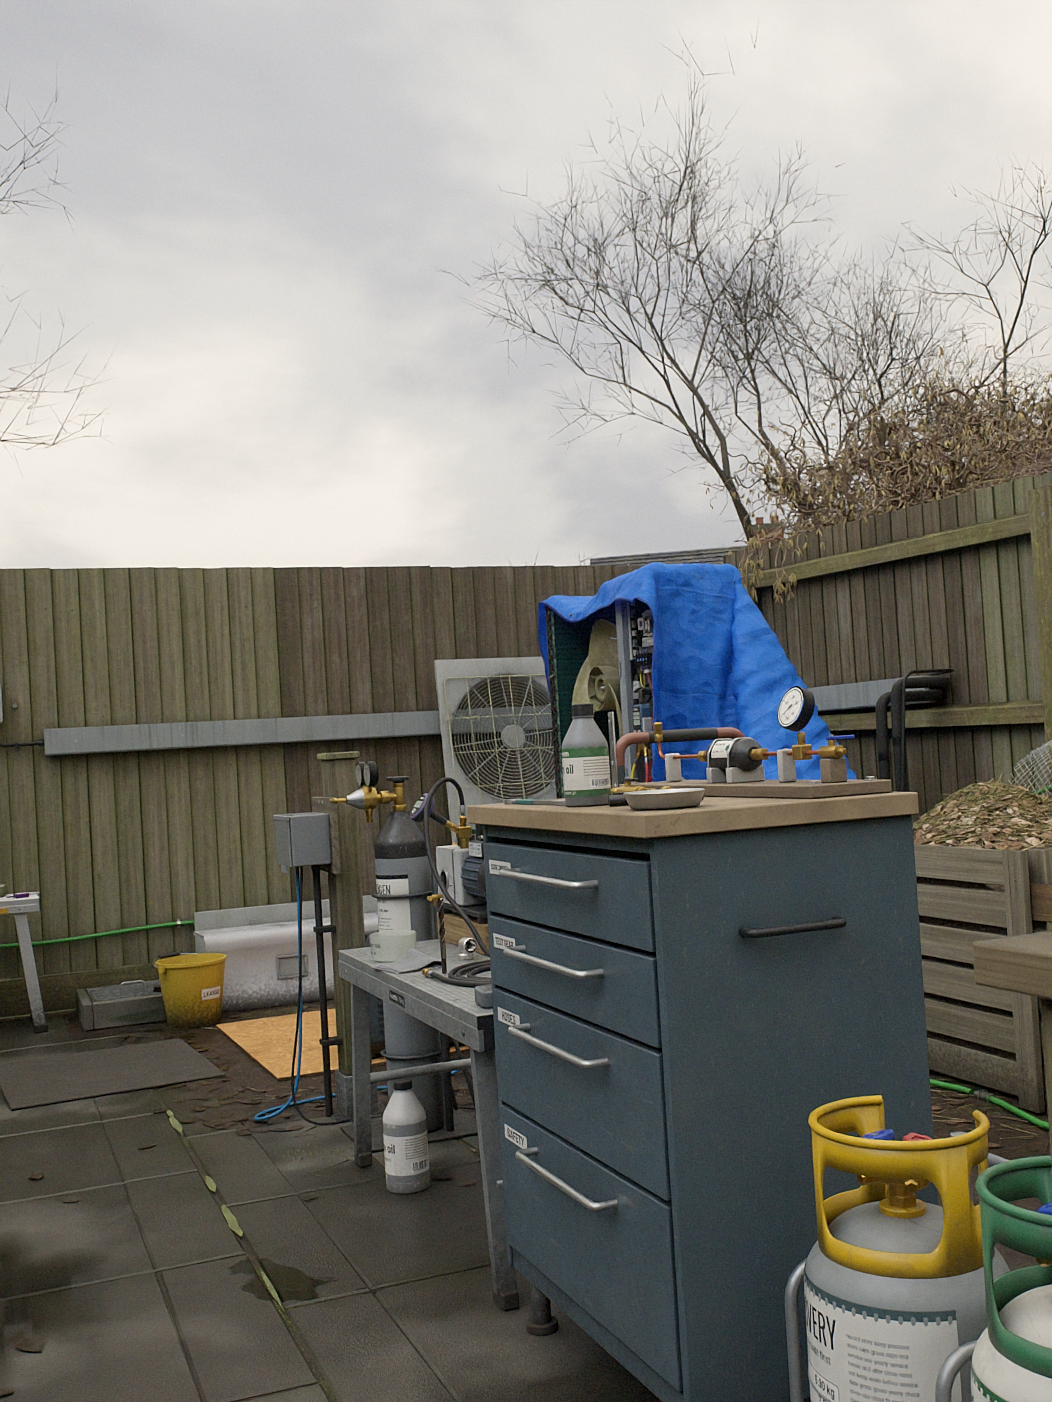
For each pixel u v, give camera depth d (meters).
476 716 6.106
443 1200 2.870
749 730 4.483
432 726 6.026
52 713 5.492
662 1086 1.687
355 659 5.985
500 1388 2.013
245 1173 3.143
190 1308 2.376
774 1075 1.726
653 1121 1.706
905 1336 1.428
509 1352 2.131
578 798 1.957
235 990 5.221
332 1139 3.383
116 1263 2.616
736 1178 1.699
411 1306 2.330
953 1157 1.454
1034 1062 3.236
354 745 5.967
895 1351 1.431
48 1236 2.792
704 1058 1.690
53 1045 4.768
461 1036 2.375
